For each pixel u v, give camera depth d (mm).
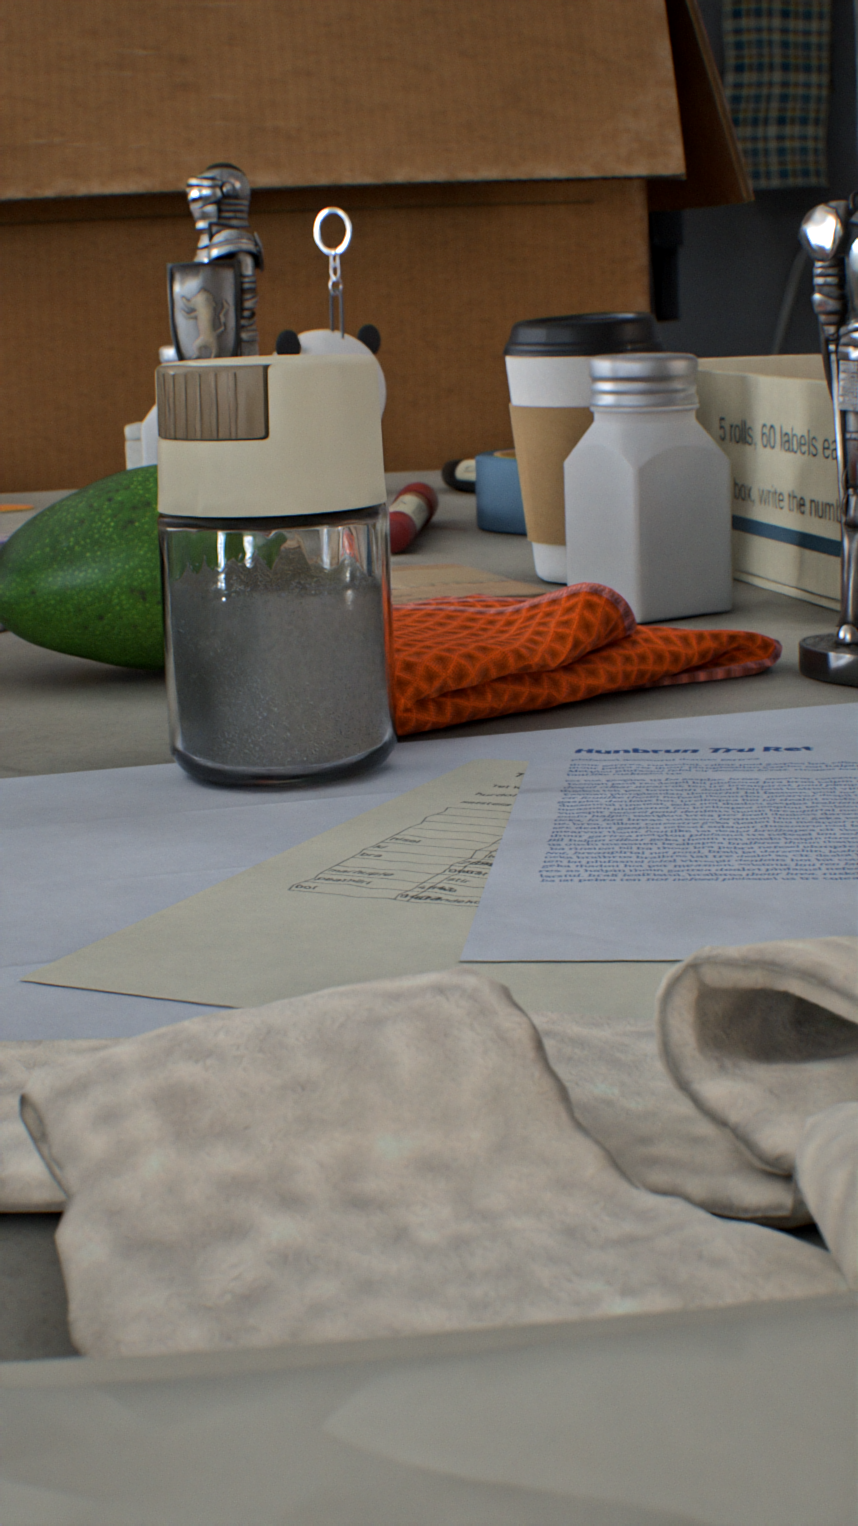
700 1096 327
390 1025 326
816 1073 330
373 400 597
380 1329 272
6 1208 332
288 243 1539
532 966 444
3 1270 317
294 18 1454
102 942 470
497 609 716
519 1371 209
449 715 668
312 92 1448
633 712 692
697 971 335
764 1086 327
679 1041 331
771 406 910
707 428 976
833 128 4247
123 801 597
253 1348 217
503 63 1468
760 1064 337
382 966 447
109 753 661
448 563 982
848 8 4205
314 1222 296
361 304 1554
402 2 1466
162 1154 305
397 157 1449
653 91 1479
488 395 1580
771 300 4295
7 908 499
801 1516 182
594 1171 310
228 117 1439
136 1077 317
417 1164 309
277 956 456
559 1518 183
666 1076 367
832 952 340
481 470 1156
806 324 4314
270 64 1447
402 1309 276
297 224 1537
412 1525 183
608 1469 191
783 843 526
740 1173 327
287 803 588
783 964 329
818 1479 187
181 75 1439
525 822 555
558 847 530
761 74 3875
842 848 520
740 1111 324
